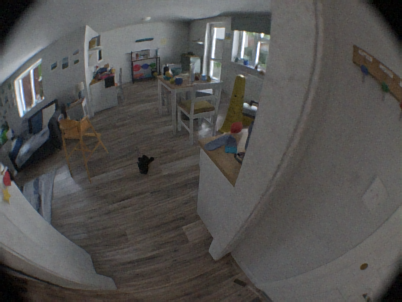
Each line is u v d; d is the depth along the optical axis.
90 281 0.455
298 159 0.418
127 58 4.031
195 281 0.926
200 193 1.188
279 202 0.565
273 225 0.621
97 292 0.598
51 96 1.754
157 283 0.871
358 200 0.226
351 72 0.166
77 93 2.214
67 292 0.372
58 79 1.664
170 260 1.058
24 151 1.173
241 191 0.510
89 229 1.107
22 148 1.209
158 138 2.244
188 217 1.391
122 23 2.482
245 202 0.504
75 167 1.676
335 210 0.316
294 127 0.271
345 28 0.089
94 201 1.365
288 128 0.286
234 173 0.743
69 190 1.382
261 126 0.356
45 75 1.307
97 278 0.569
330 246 0.316
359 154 0.222
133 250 1.071
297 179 0.462
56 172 1.535
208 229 1.292
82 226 1.103
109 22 1.865
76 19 0.696
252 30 2.206
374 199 0.150
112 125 2.480
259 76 2.752
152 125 2.498
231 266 1.039
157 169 1.806
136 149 2.040
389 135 0.098
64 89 1.926
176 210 1.437
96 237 1.068
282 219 0.562
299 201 0.467
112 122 2.558
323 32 0.114
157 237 1.208
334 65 0.209
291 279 0.491
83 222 1.142
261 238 0.725
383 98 0.083
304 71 0.200
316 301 0.269
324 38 0.125
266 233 0.678
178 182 1.691
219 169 0.798
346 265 0.201
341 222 0.286
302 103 0.235
